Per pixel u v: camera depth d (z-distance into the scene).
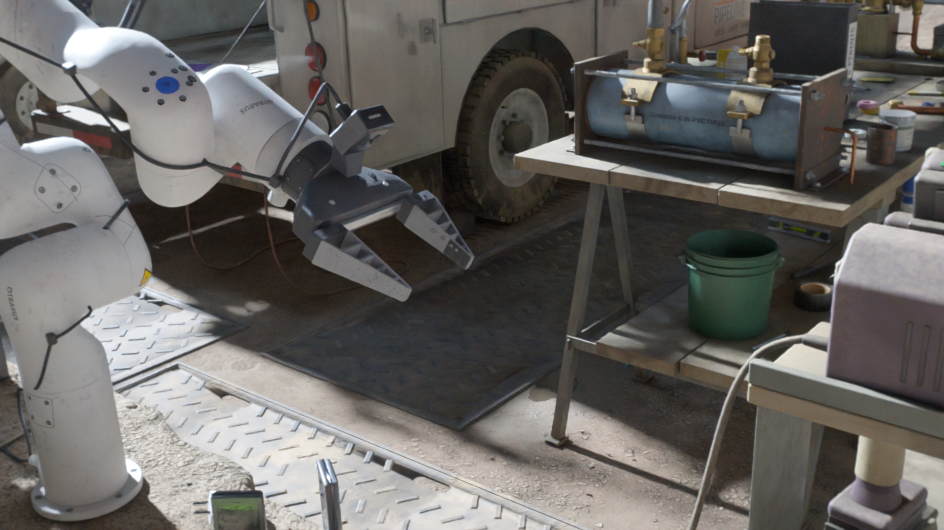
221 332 3.754
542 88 4.788
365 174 0.982
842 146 2.597
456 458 2.885
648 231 4.657
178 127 0.890
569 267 4.259
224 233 4.857
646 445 2.913
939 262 0.736
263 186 3.911
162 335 3.747
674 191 2.359
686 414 3.073
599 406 3.140
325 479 1.003
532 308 3.865
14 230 1.100
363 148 0.939
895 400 0.753
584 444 2.930
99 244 1.119
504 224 4.841
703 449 2.881
